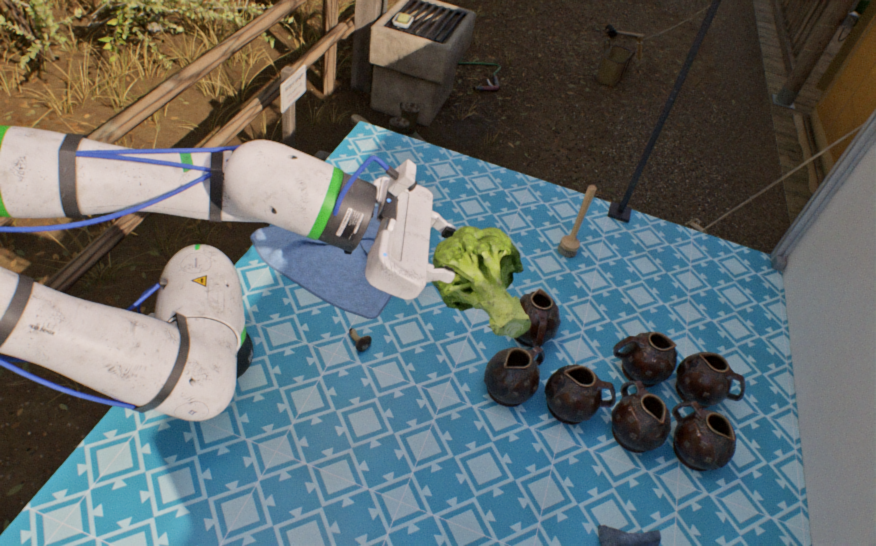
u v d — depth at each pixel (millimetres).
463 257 894
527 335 1305
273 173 783
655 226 1722
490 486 1107
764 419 1306
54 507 968
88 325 812
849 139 3606
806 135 4119
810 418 1273
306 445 1108
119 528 961
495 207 1672
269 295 1337
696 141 3834
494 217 1641
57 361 799
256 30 2423
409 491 1077
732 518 1134
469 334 1347
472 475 1116
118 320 845
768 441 1268
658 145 3729
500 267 934
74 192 828
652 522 1105
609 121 3847
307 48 3820
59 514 962
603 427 1231
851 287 1292
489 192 1714
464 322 1369
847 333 1246
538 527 1067
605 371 1332
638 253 1628
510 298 881
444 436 1163
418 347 1301
